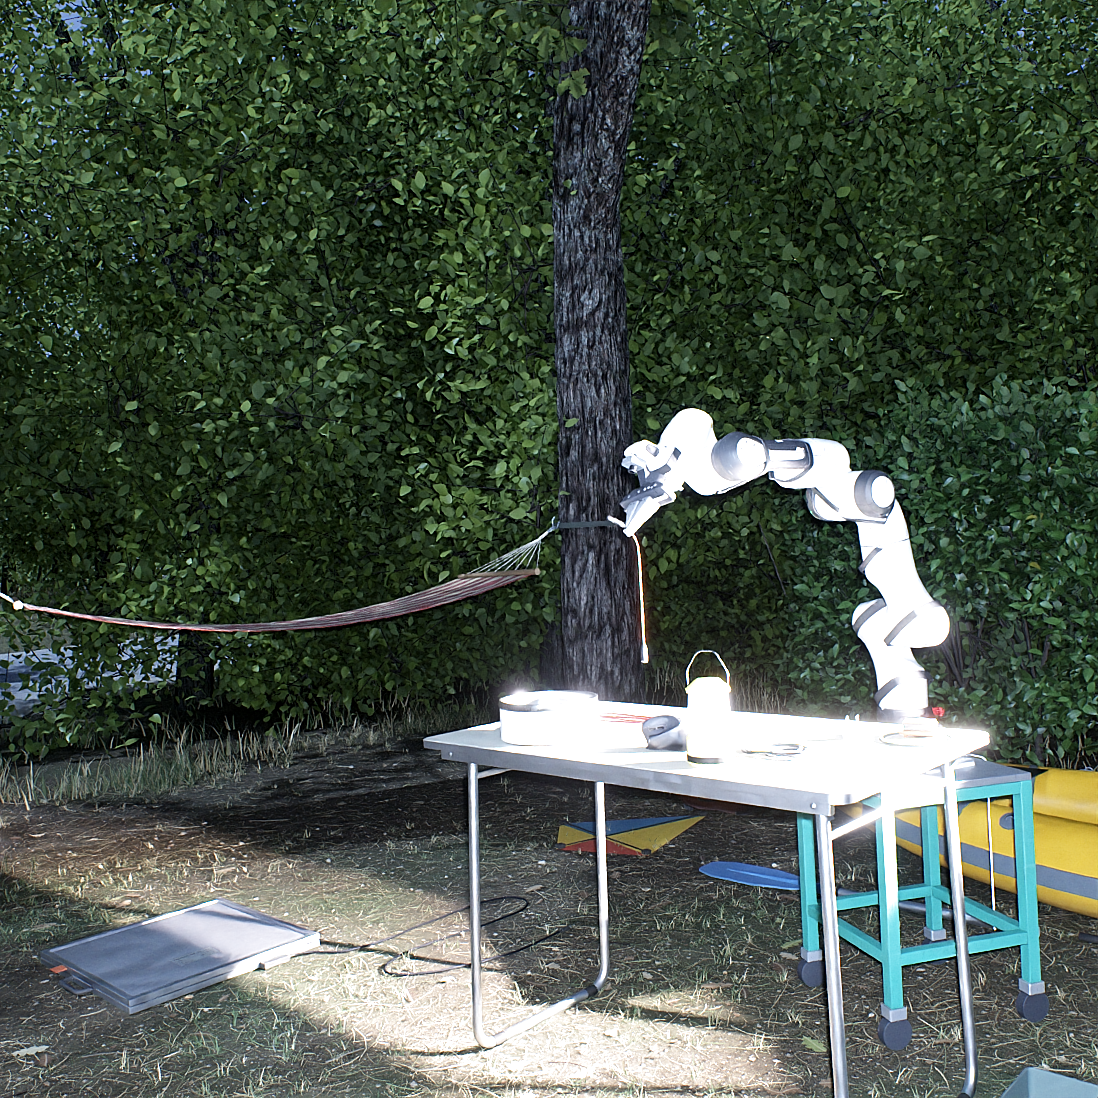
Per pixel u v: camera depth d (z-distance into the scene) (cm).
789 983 259.6
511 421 569.0
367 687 804.0
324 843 410.4
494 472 525.5
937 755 184.5
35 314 853.2
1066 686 410.8
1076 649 412.3
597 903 325.3
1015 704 482.9
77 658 743.5
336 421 598.9
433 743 223.4
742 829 401.4
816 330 627.5
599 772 195.9
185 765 553.0
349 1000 262.2
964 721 437.2
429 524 512.8
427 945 296.9
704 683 185.1
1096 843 282.2
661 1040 232.8
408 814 450.3
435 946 295.8
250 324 598.7
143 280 592.1
